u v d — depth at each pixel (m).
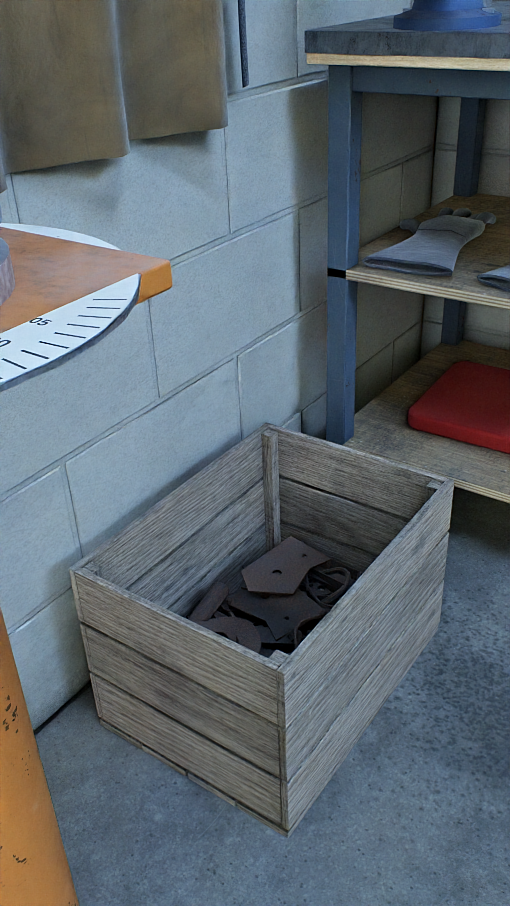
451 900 0.993
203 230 1.238
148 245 1.148
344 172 1.307
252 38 1.209
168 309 1.220
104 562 1.129
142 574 1.210
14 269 0.320
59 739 1.222
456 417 1.560
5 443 1.032
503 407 1.586
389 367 1.938
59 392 1.084
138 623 1.046
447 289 1.295
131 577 1.189
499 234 1.515
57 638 1.219
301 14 1.290
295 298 1.505
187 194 1.186
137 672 1.104
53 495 1.129
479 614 1.411
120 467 1.230
